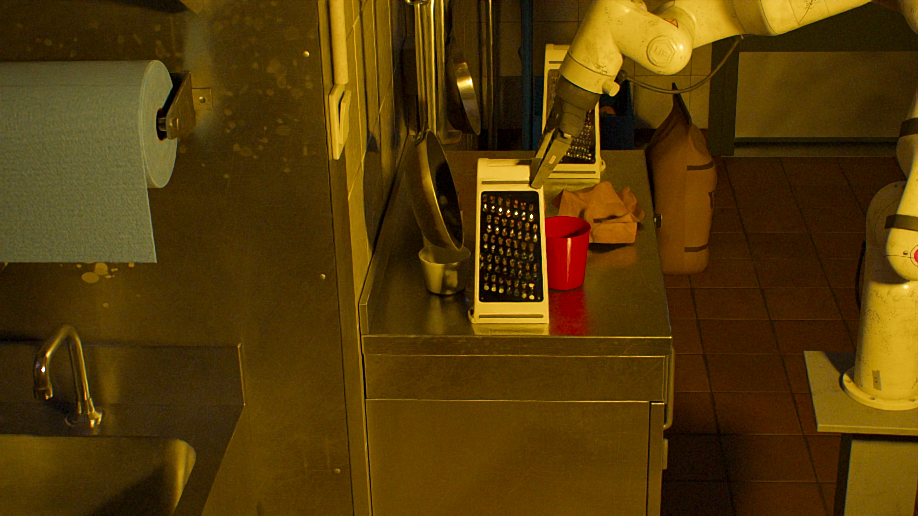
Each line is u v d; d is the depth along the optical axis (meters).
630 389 2.058
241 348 1.886
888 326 1.951
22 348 1.896
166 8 1.701
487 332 2.040
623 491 2.133
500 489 2.145
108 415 1.894
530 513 2.160
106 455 1.857
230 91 1.740
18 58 1.739
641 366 2.041
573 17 5.015
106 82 1.601
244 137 1.764
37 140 1.598
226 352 1.878
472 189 2.546
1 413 1.906
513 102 5.163
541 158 2.024
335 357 1.889
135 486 1.866
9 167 1.613
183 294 1.863
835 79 5.166
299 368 1.899
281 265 1.836
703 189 4.168
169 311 1.876
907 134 1.849
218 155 1.777
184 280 1.855
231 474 1.829
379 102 2.267
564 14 5.013
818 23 5.084
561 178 2.583
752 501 3.190
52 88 1.601
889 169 5.029
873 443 2.025
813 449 3.380
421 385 2.077
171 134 1.649
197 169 1.787
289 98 1.739
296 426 1.938
